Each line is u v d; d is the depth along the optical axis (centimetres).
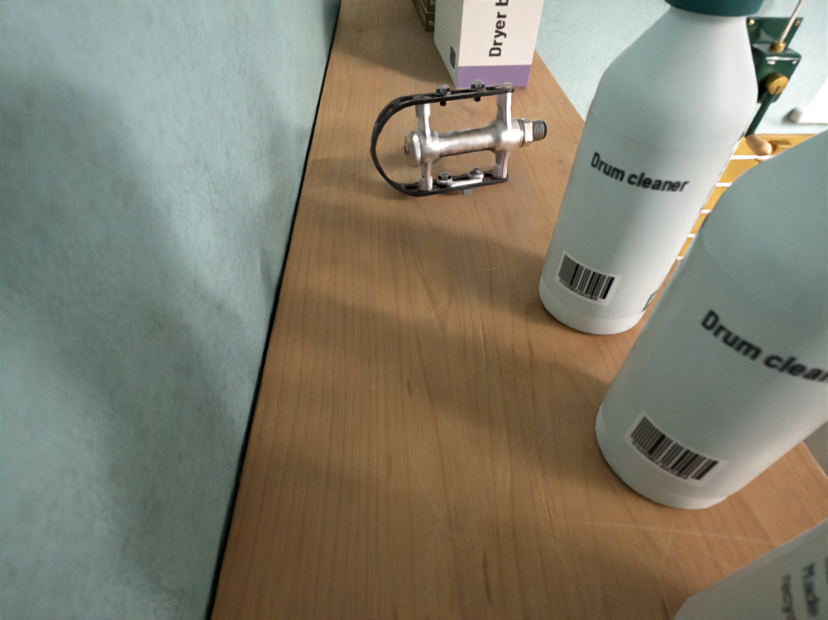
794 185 11.1
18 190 8.3
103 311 10.7
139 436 12.1
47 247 9.0
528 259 29.2
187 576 14.8
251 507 18.4
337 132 40.6
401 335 24.7
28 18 8.6
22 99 8.4
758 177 12.1
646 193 18.6
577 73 103.1
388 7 68.2
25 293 8.4
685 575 17.0
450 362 23.5
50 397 9.0
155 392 13.0
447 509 18.5
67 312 9.5
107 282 10.8
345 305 26.1
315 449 20.1
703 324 13.3
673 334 14.6
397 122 42.2
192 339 15.5
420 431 20.8
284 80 30.5
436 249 29.7
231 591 16.4
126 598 11.4
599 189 19.6
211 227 17.3
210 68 17.5
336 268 28.3
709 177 18.2
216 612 16.0
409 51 55.3
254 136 23.3
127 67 11.9
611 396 19.0
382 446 20.3
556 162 37.7
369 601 16.2
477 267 28.6
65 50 9.6
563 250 22.9
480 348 24.2
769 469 19.9
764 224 11.4
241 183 21.0
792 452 20.4
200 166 16.4
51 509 8.9
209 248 17.1
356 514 18.3
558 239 23.2
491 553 17.4
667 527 18.2
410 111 43.8
